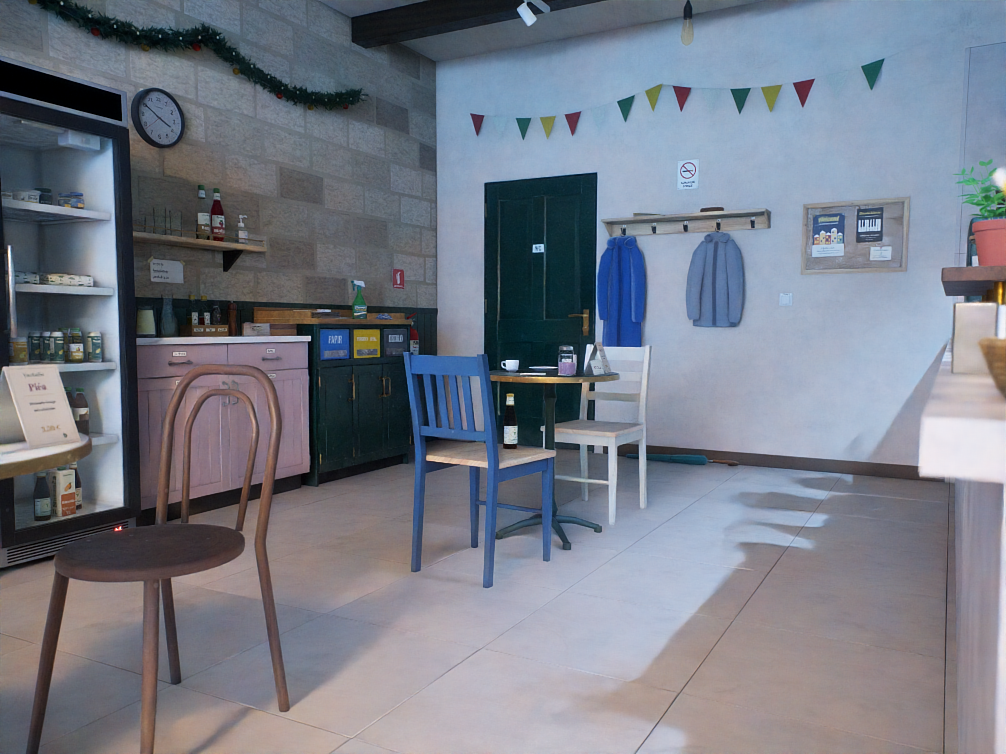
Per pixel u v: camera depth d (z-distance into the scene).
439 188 6.727
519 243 6.409
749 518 4.114
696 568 3.260
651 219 5.717
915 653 2.437
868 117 5.177
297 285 5.353
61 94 3.268
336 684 2.202
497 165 6.456
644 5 5.505
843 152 5.256
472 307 6.645
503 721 2.000
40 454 1.345
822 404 5.406
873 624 2.666
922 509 4.345
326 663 2.338
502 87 6.394
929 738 1.939
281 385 4.579
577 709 2.063
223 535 1.983
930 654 2.430
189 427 2.124
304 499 4.522
